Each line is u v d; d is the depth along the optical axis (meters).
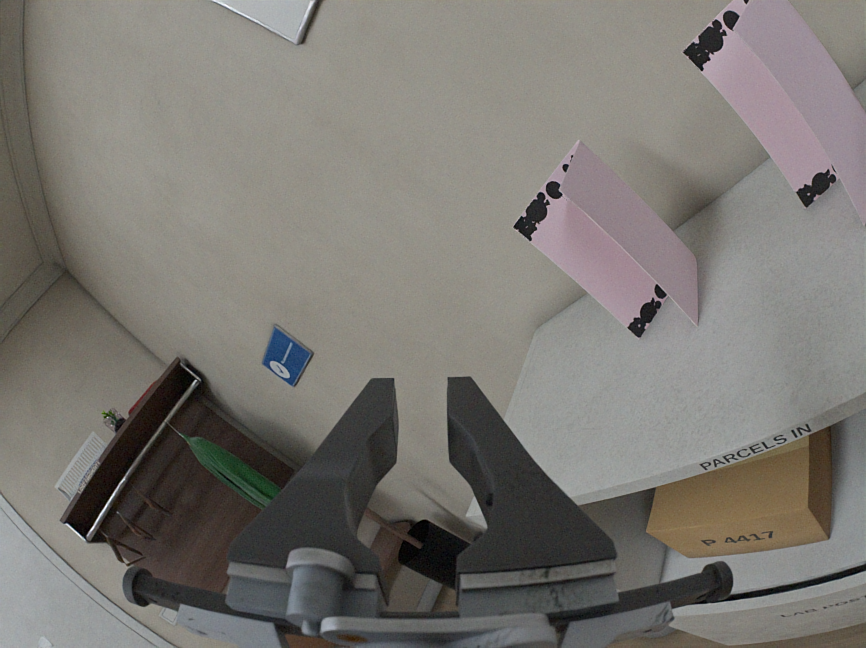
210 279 1.027
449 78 0.463
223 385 1.576
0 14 0.417
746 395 0.252
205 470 1.680
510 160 0.517
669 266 0.361
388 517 1.959
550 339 0.632
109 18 0.500
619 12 0.329
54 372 1.443
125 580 0.087
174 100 0.626
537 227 0.395
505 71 0.432
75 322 1.589
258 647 0.080
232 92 0.579
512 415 0.580
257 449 1.849
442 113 0.502
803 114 0.180
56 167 0.984
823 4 0.195
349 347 0.980
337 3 0.424
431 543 1.414
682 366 0.337
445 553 1.420
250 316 1.073
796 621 0.409
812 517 0.338
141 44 0.541
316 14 0.442
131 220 0.995
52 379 1.425
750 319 0.287
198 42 0.517
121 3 0.470
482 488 0.132
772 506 0.378
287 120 0.590
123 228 1.049
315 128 0.585
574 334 0.571
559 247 0.400
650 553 0.603
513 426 0.556
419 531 1.585
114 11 0.486
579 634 0.085
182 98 0.617
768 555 0.436
